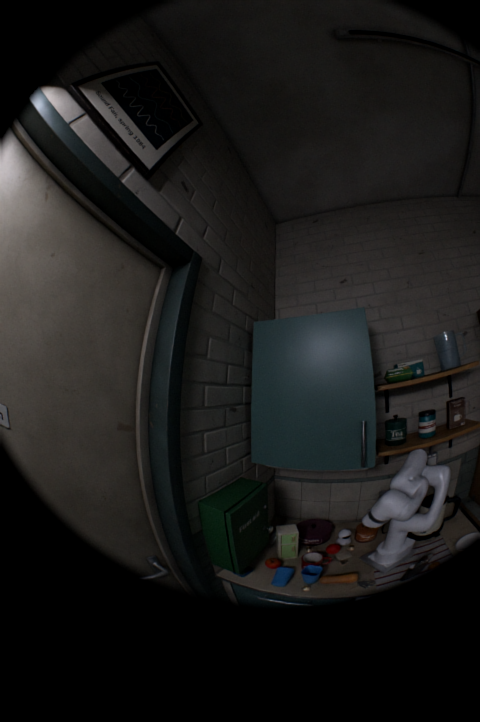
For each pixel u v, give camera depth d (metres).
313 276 1.176
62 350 0.206
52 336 0.189
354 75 0.476
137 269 0.437
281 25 0.238
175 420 0.354
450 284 0.832
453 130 0.561
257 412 0.653
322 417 0.572
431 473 0.301
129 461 0.251
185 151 0.526
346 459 0.472
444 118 0.519
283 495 0.651
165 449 0.299
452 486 0.334
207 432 0.455
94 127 0.182
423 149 0.775
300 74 0.514
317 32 0.267
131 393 0.345
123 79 0.174
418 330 0.822
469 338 0.677
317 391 0.620
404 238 1.055
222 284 0.692
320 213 1.388
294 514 0.568
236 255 0.829
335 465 0.473
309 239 1.311
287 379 0.675
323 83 0.551
